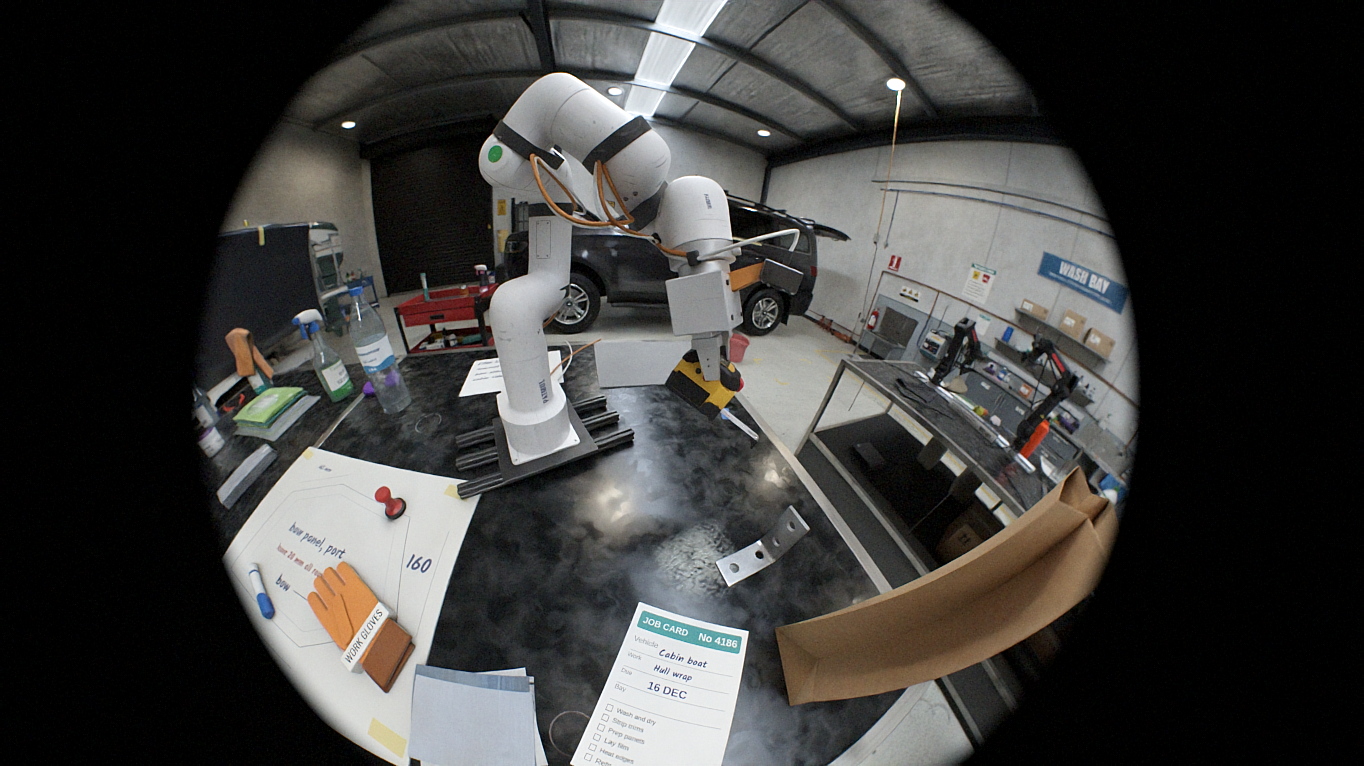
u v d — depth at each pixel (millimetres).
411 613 158
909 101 1550
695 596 269
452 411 490
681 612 250
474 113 3141
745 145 5368
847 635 141
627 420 561
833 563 304
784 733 116
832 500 1204
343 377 413
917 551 700
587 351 829
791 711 137
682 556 319
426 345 1483
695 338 258
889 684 73
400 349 2278
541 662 172
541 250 353
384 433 379
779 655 198
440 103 2339
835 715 120
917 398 880
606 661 189
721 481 445
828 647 155
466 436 414
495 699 117
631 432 496
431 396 518
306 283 953
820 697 118
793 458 510
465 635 168
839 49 1276
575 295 2849
